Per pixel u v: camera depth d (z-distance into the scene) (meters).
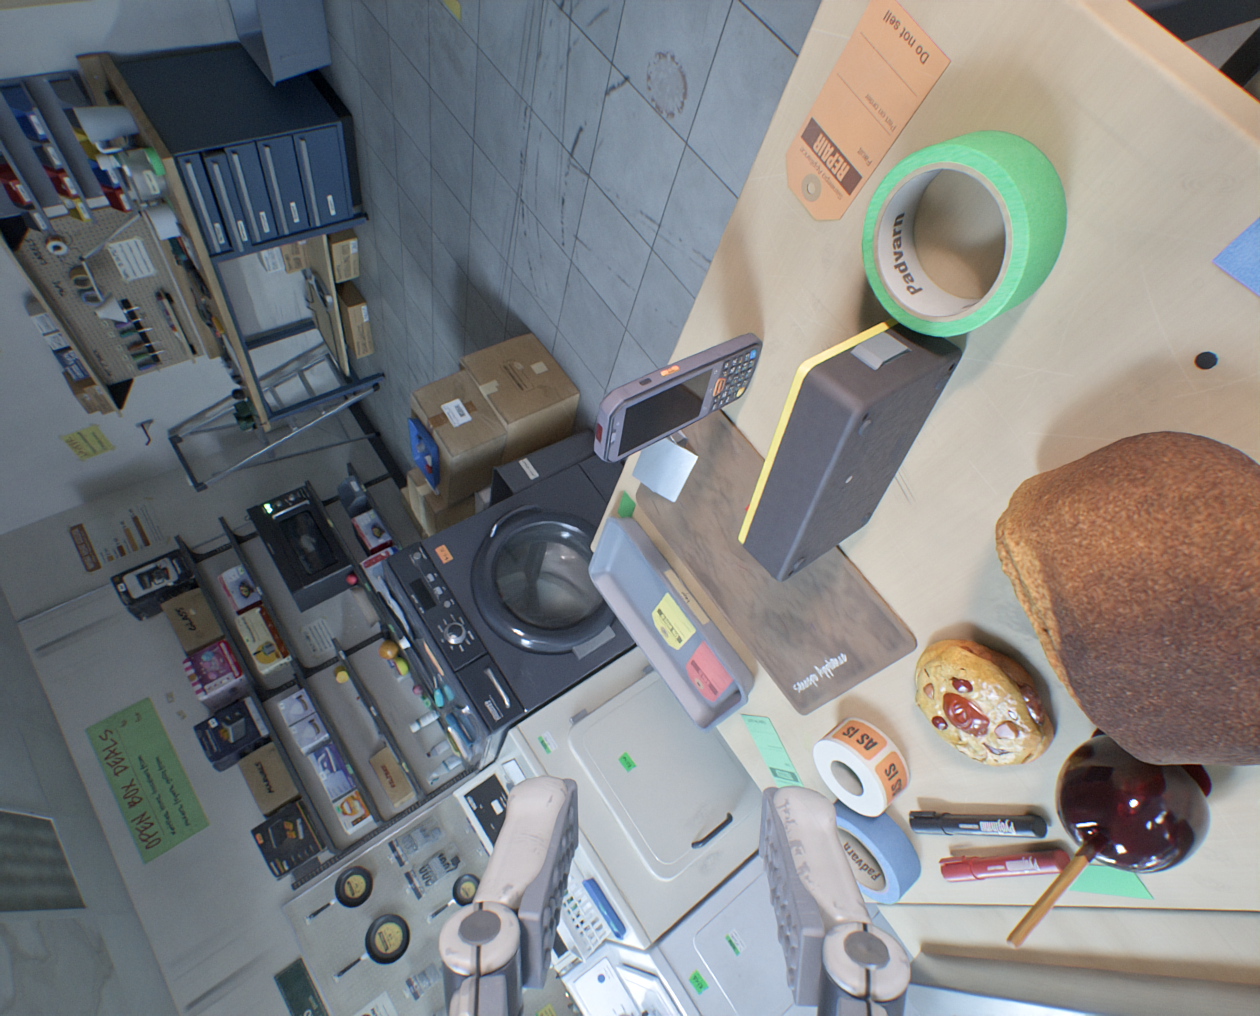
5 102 3.080
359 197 3.770
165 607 4.652
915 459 0.491
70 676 4.706
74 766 4.465
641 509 0.855
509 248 2.697
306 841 4.233
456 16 2.288
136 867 4.320
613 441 0.520
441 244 3.200
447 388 2.636
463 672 2.191
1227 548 0.310
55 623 4.830
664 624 0.935
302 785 4.585
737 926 2.044
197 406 5.143
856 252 0.456
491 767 2.673
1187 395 0.342
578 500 2.571
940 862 0.651
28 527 5.073
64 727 4.567
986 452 0.444
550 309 2.650
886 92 0.394
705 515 0.739
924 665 0.549
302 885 4.460
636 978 2.157
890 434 0.438
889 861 0.687
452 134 2.663
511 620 2.255
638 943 1.992
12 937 2.969
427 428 2.625
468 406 2.629
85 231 3.688
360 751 4.902
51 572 4.971
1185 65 0.303
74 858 3.828
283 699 4.940
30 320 3.916
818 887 0.110
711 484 0.704
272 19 2.997
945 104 0.372
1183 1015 0.518
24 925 3.091
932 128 0.383
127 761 4.556
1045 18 0.322
